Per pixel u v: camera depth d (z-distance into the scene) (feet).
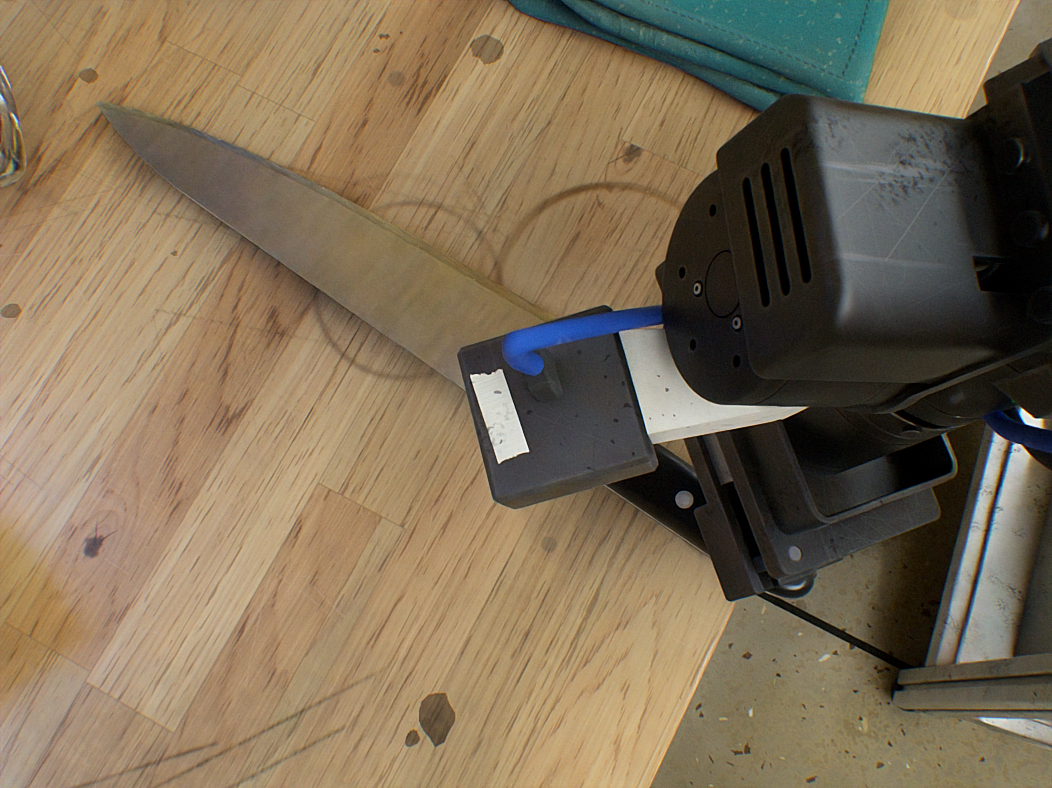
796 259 0.777
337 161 1.691
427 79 1.721
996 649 3.843
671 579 1.512
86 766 1.476
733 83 1.684
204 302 1.640
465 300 1.595
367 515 1.549
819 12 1.689
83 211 1.684
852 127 0.788
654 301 1.614
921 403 1.007
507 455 0.960
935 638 3.960
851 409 0.971
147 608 1.527
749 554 1.201
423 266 1.611
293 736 1.477
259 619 1.518
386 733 1.473
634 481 1.494
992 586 3.898
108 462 1.582
